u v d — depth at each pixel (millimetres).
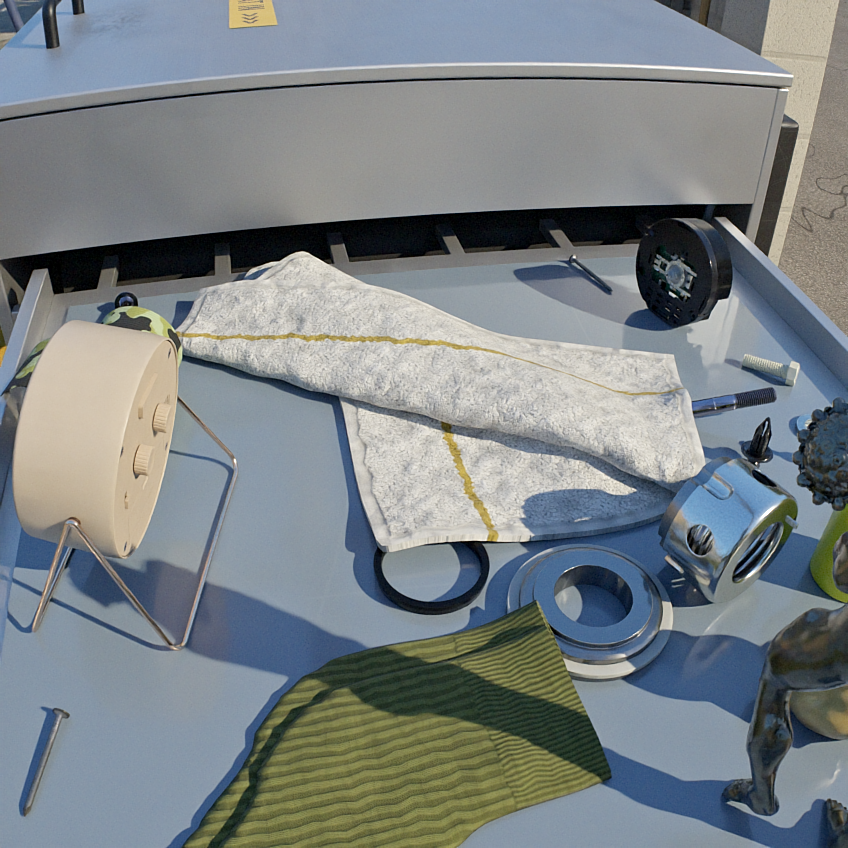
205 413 493
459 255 659
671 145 637
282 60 556
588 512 435
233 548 413
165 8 715
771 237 752
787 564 414
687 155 646
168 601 384
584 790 318
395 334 513
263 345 517
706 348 566
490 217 722
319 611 385
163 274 672
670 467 438
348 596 393
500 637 367
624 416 468
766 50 1737
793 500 369
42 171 541
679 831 303
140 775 314
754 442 460
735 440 490
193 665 358
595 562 394
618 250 678
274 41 600
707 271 542
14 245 569
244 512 432
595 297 612
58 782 307
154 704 340
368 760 317
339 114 569
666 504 441
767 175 672
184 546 412
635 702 351
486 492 443
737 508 360
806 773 321
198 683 351
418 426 484
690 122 627
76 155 541
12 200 548
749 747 278
